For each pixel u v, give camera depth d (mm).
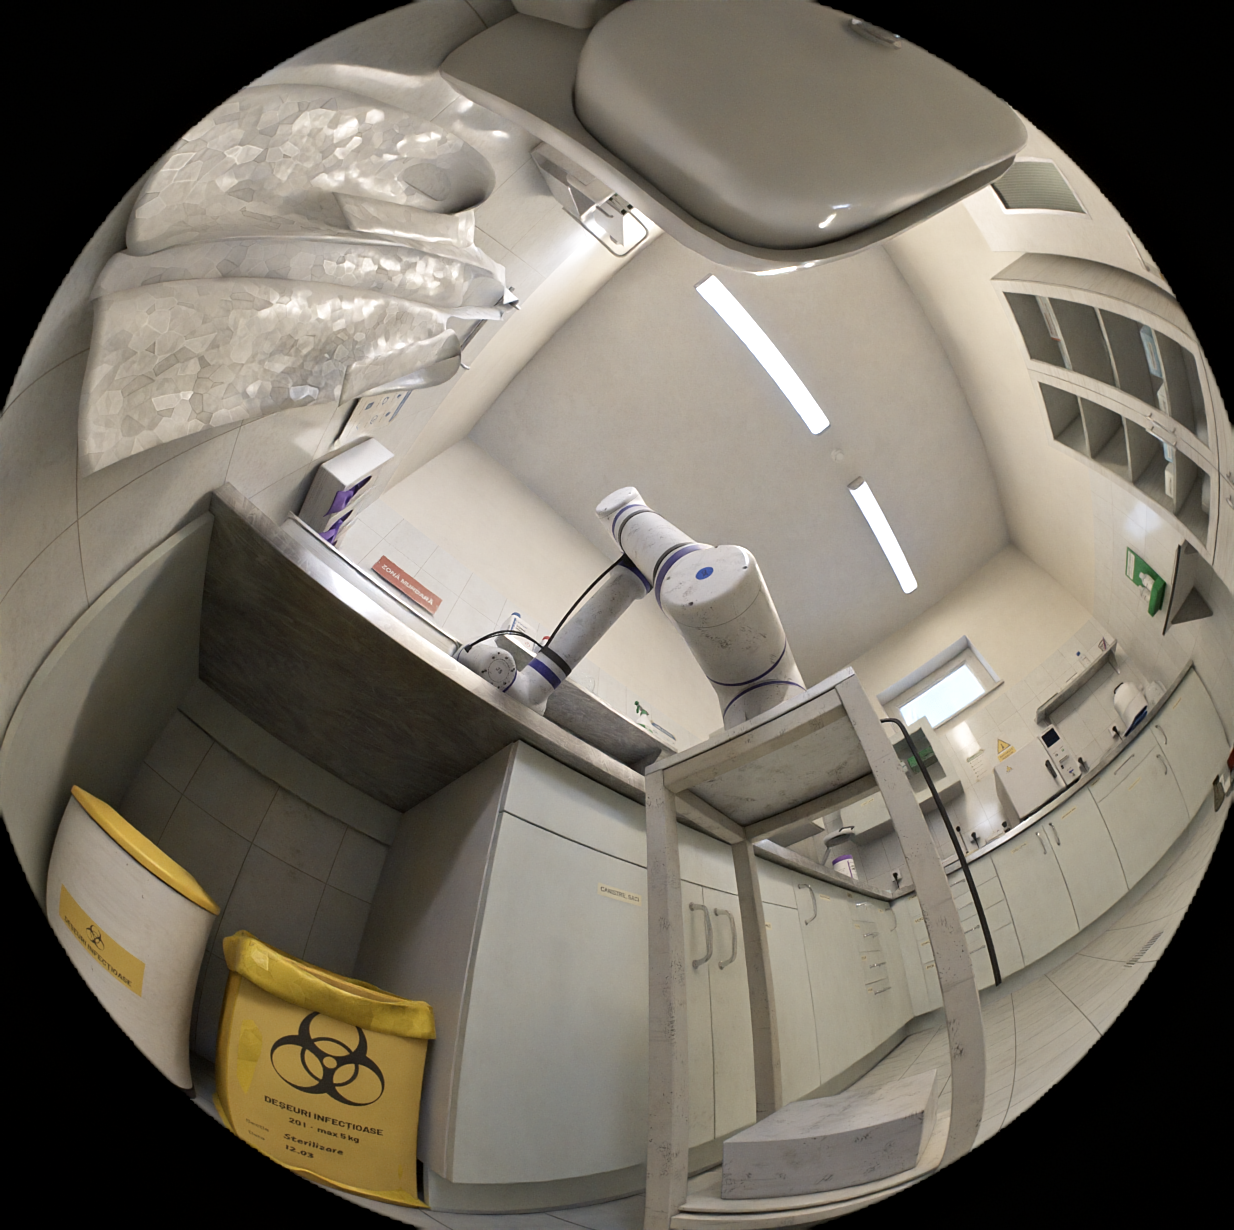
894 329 1992
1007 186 455
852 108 95
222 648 619
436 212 394
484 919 449
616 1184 211
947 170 112
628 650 2501
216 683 690
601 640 2335
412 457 1648
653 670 2588
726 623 578
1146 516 884
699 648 633
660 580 735
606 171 215
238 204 116
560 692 1554
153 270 97
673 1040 277
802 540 2985
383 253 379
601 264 1510
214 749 665
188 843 494
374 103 126
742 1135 180
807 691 489
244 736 722
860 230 234
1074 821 1082
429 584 1580
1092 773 1102
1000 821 1834
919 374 2145
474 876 526
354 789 881
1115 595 1455
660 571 743
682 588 623
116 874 164
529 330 1607
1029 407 1524
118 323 85
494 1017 354
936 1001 1069
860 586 3205
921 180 128
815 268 1839
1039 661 2158
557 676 1066
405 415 1125
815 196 166
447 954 441
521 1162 186
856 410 2370
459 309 728
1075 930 703
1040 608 2324
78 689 221
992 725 2270
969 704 2499
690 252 1866
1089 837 950
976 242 951
